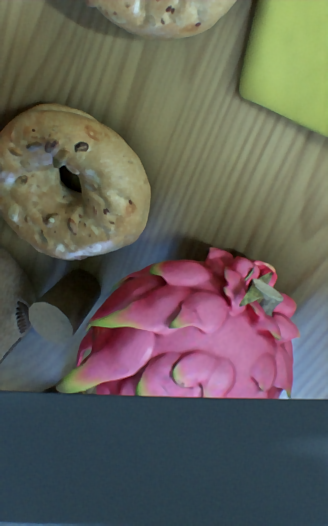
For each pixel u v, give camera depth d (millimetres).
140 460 113
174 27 320
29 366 530
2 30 395
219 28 337
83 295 442
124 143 383
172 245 414
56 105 391
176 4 313
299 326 401
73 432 115
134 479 110
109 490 109
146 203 390
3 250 479
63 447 114
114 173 376
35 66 397
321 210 360
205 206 391
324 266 375
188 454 114
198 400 121
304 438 117
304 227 369
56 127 378
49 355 513
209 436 116
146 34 330
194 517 107
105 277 451
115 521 106
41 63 394
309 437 117
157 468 112
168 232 411
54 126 379
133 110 382
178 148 381
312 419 120
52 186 416
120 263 439
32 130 387
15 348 527
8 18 389
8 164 404
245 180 372
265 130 353
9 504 106
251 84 333
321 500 109
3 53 402
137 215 389
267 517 107
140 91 374
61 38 380
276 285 395
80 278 449
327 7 298
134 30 329
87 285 448
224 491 110
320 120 323
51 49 387
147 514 107
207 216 393
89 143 376
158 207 406
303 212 365
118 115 388
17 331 480
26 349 522
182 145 379
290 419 119
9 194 417
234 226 389
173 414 119
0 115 426
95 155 375
